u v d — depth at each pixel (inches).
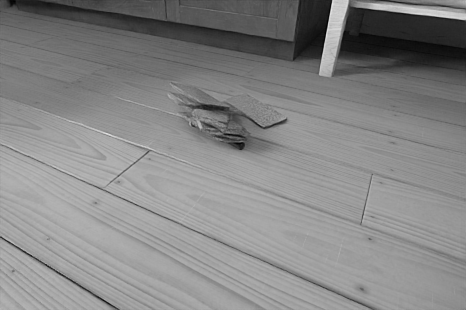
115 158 25.02
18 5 64.13
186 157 25.31
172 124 29.38
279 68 41.40
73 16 58.51
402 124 30.29
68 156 25.11
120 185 22.48
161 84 36.56
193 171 23.91
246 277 16.82
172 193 21.93
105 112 30.99
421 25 51.80
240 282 16.58
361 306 15.63
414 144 27.51
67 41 49.01
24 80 36.81
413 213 20.82
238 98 33.19
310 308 15.51
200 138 27.57
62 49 45.92
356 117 31.20
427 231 19.60
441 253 18.39
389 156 25.98
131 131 28.27
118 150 25.90
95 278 16.59
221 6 42.43
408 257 18.02
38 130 28.12
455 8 33.71
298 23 39.41
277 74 39.72
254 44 44.79
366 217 20.46
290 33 39.69
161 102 32.91
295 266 17.42
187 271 17.05
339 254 18.10
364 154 26.14
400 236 19.24
